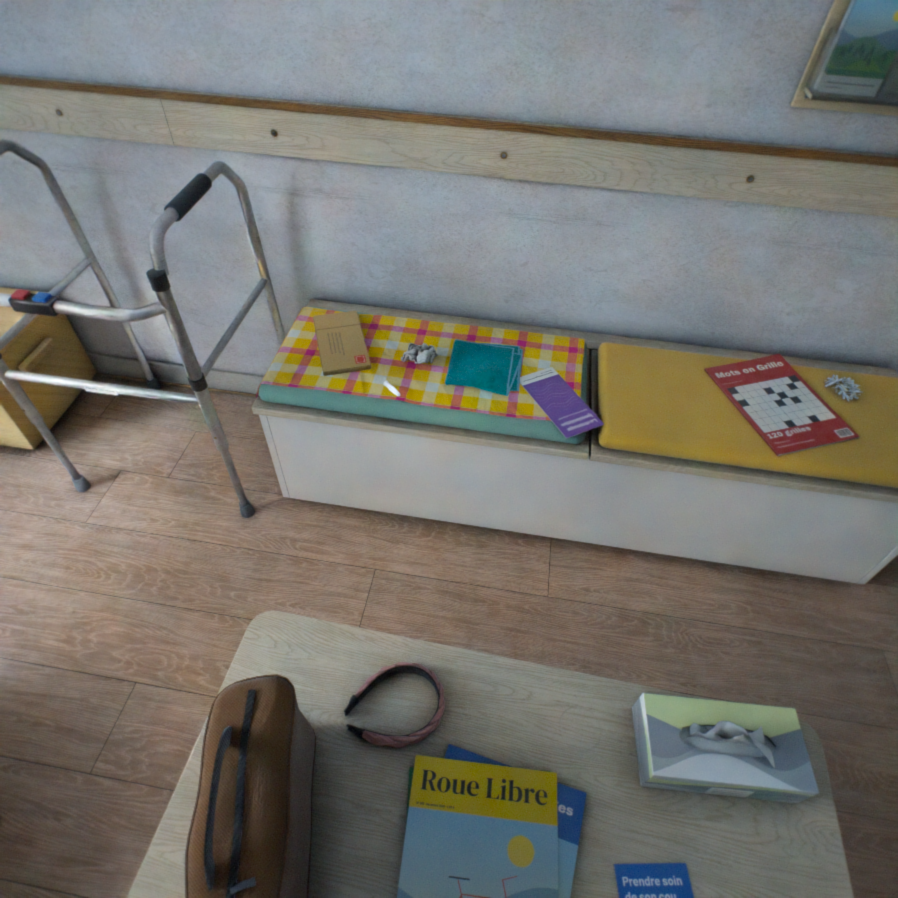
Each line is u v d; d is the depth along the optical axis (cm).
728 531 146.5
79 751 127.3
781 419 132.9
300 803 75.9
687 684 140.3
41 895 110.9
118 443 185.2
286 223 152.2
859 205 125.5
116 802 121.2
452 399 134.9
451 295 160.2
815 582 159.4
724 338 156.4
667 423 131.8
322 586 154.6
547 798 85.4
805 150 119.1
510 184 135.7
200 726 131.2
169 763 126.2
